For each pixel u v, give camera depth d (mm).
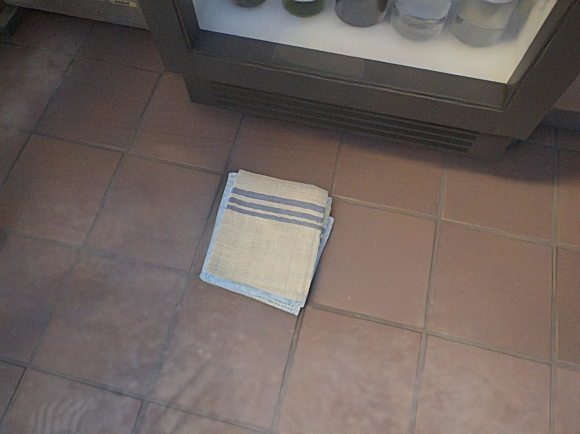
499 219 827
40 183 872
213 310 767
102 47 1010
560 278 780
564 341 737
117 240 822
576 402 701
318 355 735
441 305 765
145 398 713
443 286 779
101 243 820
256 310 766
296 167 879
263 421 696
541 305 762
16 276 796
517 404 700
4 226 836
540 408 697
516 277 783
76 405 709
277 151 894
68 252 813
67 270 799
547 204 838
